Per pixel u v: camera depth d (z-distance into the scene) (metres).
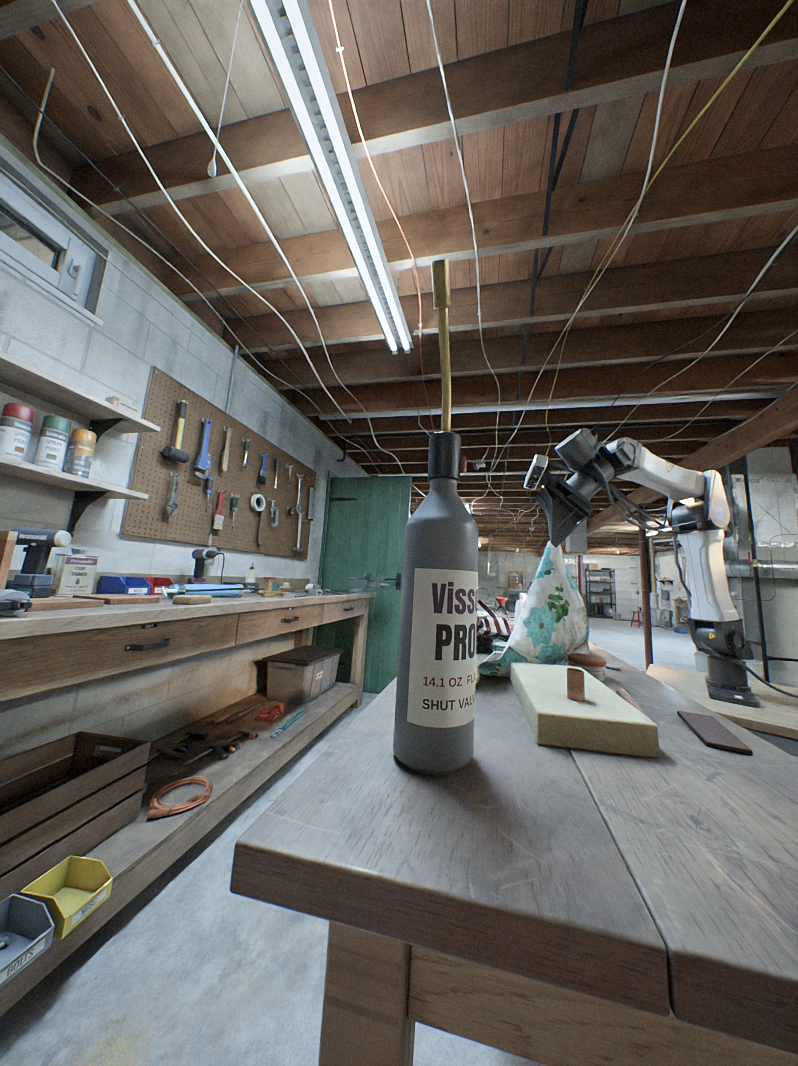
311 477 2.959
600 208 1.300
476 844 0.201
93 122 1.225
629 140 1.202
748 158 1.213
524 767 0.290
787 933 0.157
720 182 1.220
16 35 1.031
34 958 0.696
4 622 0.651
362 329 1.922
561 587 0.602
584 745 0.325
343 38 1.006
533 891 0.172
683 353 1.929
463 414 3.012
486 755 0.307
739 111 1.116
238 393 2.118
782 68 1.021
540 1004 0.199
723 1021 0.141
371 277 1.435
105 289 1.379
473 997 0.206
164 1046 0.705
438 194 1.397
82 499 1.287
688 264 1.601
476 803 0.239
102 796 0.993
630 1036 0.189
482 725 0.372
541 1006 0.199
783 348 1.849
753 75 1.038
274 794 1.527
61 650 0.771
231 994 0.797
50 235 1.240
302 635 2.766
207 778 1.334
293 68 0.854
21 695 0.706
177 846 1.076
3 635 0.650
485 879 0.178
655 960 0.148
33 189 1.174
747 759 0.324
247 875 0.190
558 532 0.624
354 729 0.346
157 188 1.234
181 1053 0.696
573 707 0.353
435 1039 0.737
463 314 1.804
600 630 8.366
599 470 0.639
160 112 1.189
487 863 0.188
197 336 1.808
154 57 1.062
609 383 2.389
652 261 1.634
